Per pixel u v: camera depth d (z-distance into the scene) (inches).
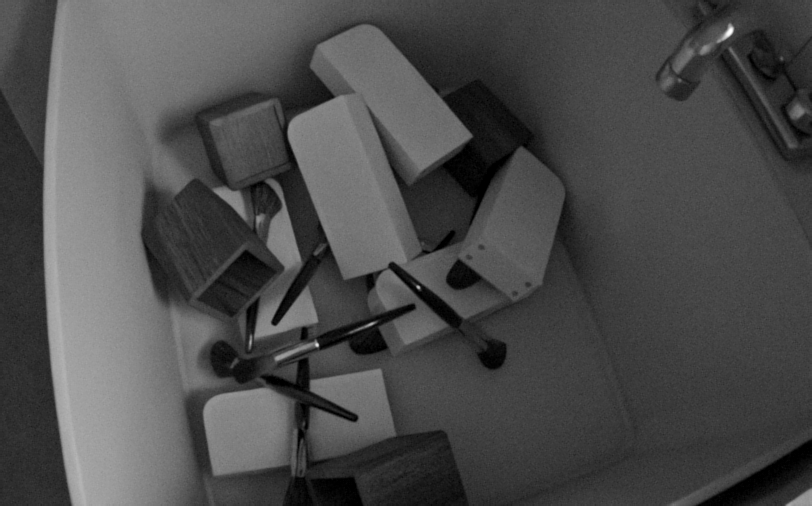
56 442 40.52
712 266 19.54
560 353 26.57
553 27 25.97
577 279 28.11
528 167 27.15
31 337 43.57
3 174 49.17
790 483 11.59
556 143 27.84
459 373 25.58
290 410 22.37
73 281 13.15
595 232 26.17
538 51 27.60
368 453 19.55
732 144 17.63
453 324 23.49
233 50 25.32
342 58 24.97
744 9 11.85
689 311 21.03
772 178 16.32
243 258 23.80
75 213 14.30
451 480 19.60
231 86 27.24
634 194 23.12
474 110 27.65
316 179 24.71
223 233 21.01
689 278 20.80
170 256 21.37
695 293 20.59
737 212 17.99
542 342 26.68
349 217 24.63
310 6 24.45
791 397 16.18
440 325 24.02
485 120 27.49
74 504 10.17
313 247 25.43
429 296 22.61
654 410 23.75
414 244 25.10
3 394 41.18
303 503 20.28
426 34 27.92
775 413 16.56
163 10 22.10
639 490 15.21
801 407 15.38
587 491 18.97
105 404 13.35
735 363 18.94
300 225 27.48
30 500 38.17
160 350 21.16
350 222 24.68
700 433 20.28
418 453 19.11
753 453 13.26
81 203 15.00
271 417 22.15
